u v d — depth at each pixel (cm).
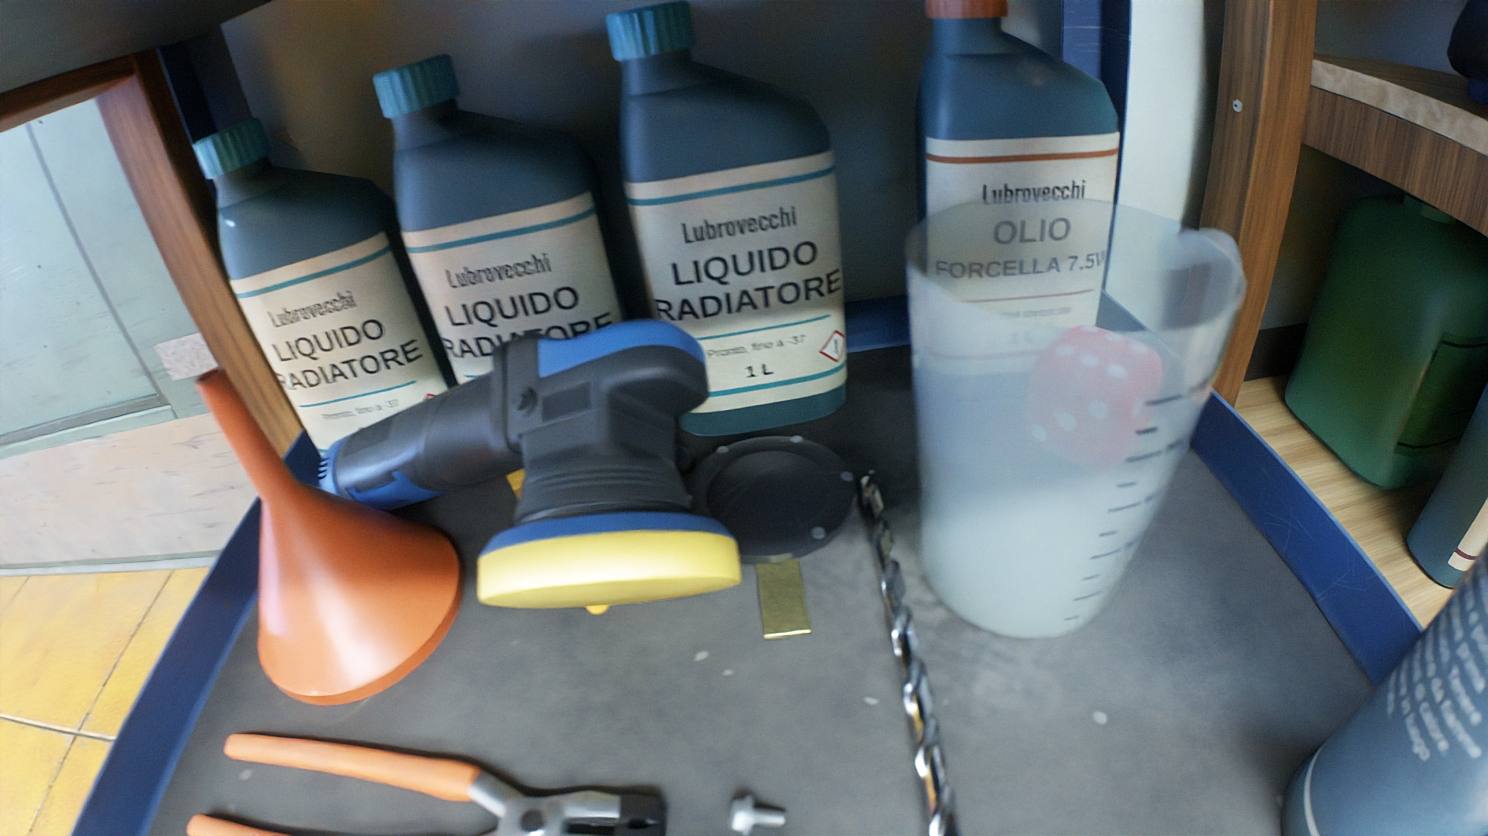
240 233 30.6
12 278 42.7
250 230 30.6
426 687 27.5
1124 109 32.9
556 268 31.8
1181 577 25.0
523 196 29.8
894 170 40.6
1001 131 28.4
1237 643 21.7
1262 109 30.5
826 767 22.0
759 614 28.4
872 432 37.3
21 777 39.2
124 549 61.3
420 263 32.2
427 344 36.8
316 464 42.5
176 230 33.9
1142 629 23.5
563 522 21.7
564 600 25.8
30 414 51.4
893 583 27.1
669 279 33.1
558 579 20.7
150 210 33.0
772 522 29.3
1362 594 19.3
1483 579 9.0
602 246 32.5
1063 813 18.6
